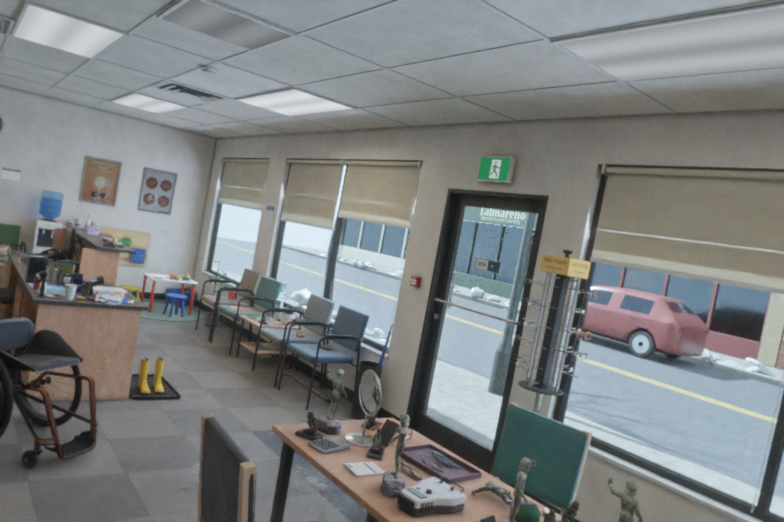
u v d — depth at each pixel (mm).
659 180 3456
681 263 3292
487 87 3575
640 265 3479
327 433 2444
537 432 2707
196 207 9079
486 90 3646
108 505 2944
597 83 3086
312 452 2227
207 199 9118
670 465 5308
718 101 2996
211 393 5020
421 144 5165
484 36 2724
